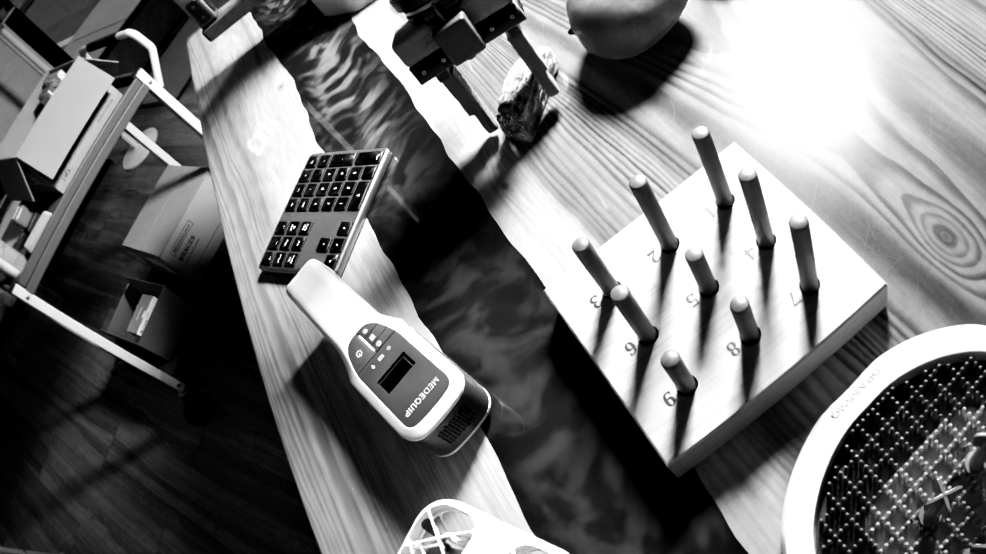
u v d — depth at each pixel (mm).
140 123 3044
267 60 1005
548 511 474
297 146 840
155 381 2006
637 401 449
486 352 566
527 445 508
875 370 392
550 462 493
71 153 1456
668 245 486
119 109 1476
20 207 1394
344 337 561
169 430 1866
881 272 440
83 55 1688
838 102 522
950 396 358
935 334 381
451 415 496
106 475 1915
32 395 2389
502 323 572
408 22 616
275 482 1592
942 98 473
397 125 765
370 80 837
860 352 422
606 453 477
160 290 1786
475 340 576
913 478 358
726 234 478
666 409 437
